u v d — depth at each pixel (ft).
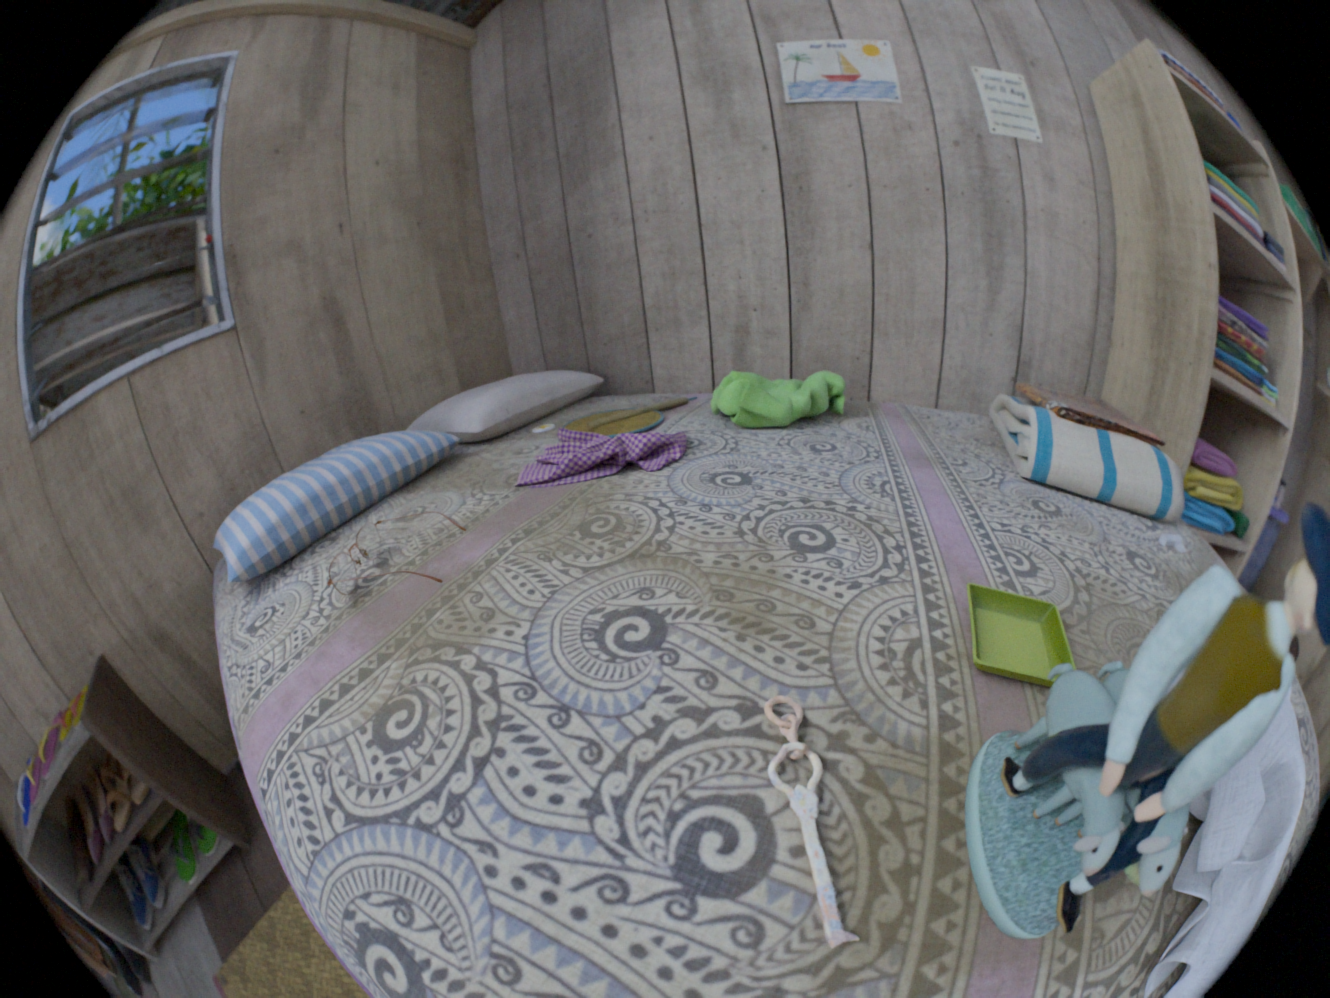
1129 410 1.342
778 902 0.339
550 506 1.552
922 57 0.917
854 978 0.207
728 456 1.810
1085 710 0.233
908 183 1.751
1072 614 0.614
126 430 0.840
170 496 1.302
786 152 2.023
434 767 0.561
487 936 0.297
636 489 1.596
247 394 1.791
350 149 1.665
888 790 0.452
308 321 2.113
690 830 0.464
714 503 1.401
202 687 1.468
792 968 0.245
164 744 0.876
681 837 0.455
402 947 0.251
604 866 0.422
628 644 0.850
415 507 1.747
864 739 0.548
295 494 1.419
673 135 2.238
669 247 2.920
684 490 1.520
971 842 0.309
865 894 0.318
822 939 0.274
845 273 2.441
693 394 3.324
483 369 4.126
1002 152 1.157
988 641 0.627
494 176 3.036
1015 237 1.535
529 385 3.011
